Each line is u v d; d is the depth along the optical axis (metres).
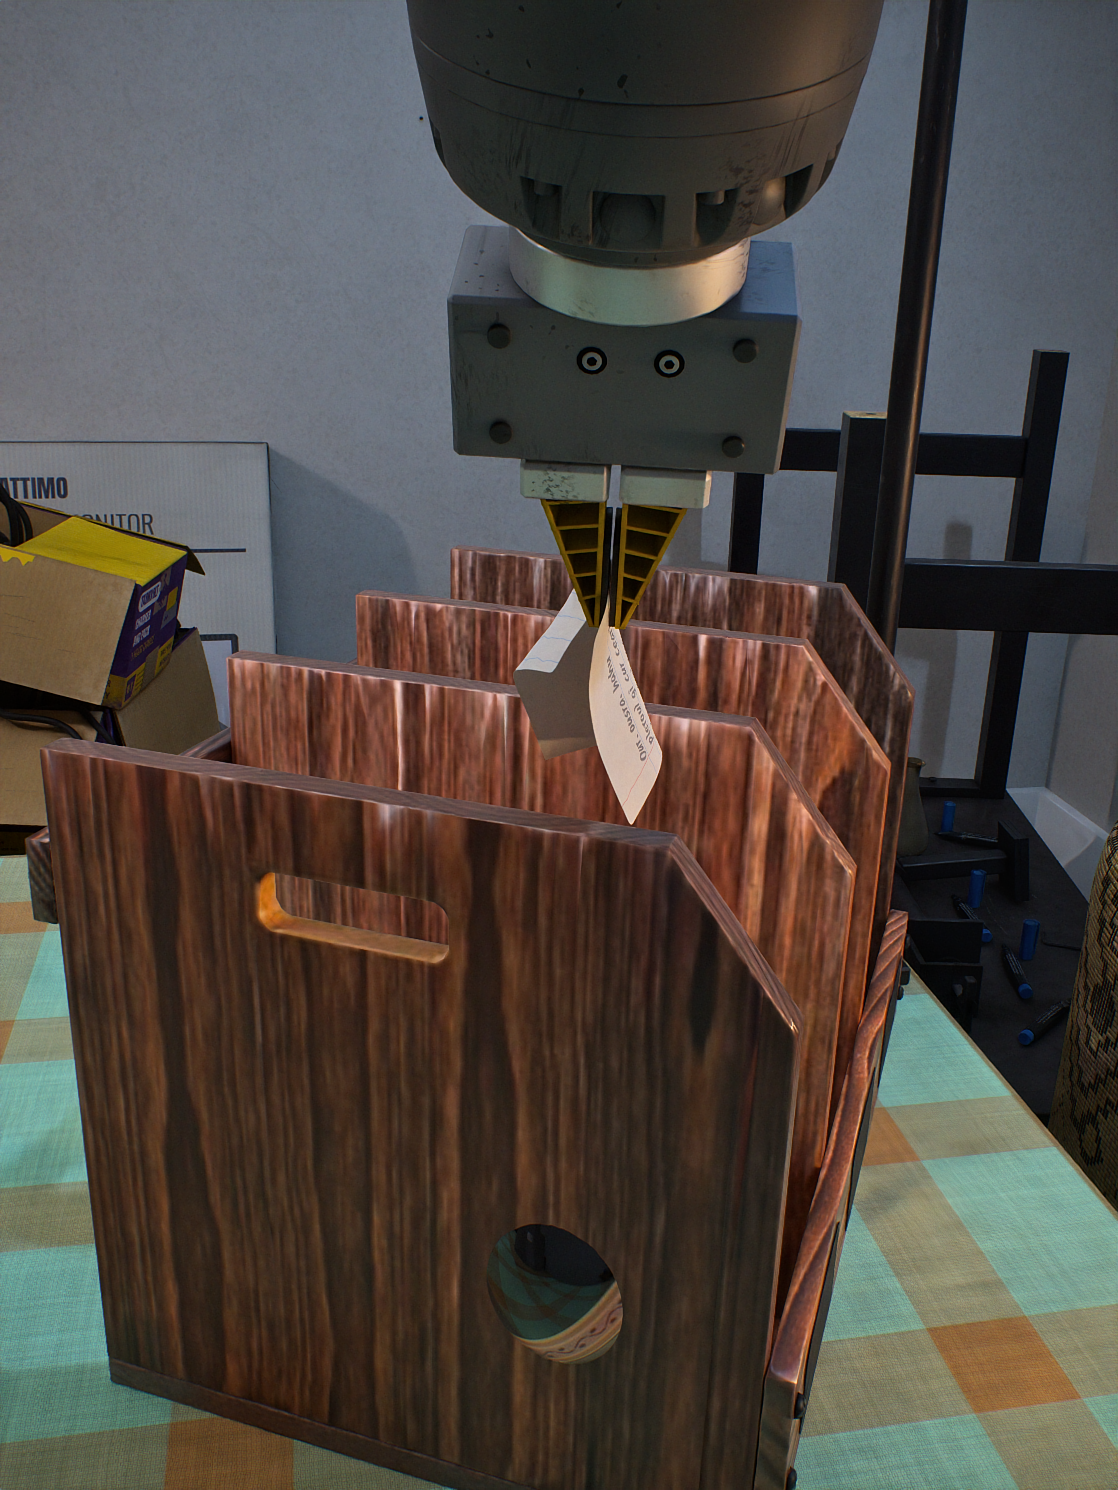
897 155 2.227
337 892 0.554
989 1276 0.595
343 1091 0.443
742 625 0.692
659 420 0.361
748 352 0.343
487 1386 0.464
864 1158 0.669
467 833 0.397
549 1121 0.420
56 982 0.802
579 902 0.392
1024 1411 0.526
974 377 2.381
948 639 2.546
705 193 0.292
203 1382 0.509
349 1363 0.482
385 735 0.523
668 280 0.324
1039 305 2.358
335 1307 0.475
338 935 0.429
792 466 2.082
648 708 0.491
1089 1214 0.635
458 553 0.729
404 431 2.232
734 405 0.357
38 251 2.041
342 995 0.430
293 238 2.101
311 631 2.316
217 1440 0.502
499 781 0.514
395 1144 0.443
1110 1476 0.499
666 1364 0.437
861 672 0.681
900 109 2.203
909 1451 0.507
